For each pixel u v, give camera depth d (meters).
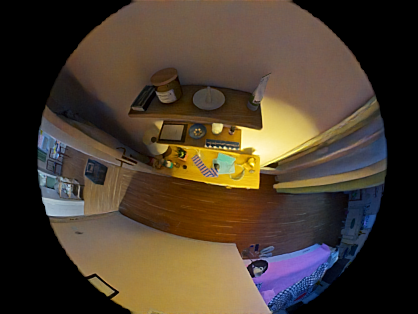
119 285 0.195
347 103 0.179
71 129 0.200
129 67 0.243
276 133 0.564
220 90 0.339
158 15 0.090
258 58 0.209
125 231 0.996
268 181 1.675
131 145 1.285
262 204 1.572
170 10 0.084
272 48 0.166
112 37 0.099
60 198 0.670
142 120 0.628
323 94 0.222
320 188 0.729
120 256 0.517
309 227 1.401
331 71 0.129
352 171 0.364
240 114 0.312
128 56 0.197
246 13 0.090
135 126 0.721
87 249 0.297
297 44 0.122
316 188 0.783
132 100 0.431
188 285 0.472
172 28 0.140
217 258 0.963
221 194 1.614
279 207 1.551
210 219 1.504
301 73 0.200
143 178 1.641
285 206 1.553
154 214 1.487
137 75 0.288
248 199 1.595
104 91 0.330
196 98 0.313
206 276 0.624
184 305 0.246
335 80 0.145
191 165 0.915
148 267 0.556
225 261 0.906
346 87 0.131
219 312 0.203
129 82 0.315
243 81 0.304
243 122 0.304
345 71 0.087
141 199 1.542
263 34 0.136
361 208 0.757
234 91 0.340
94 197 1.453
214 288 0.469
